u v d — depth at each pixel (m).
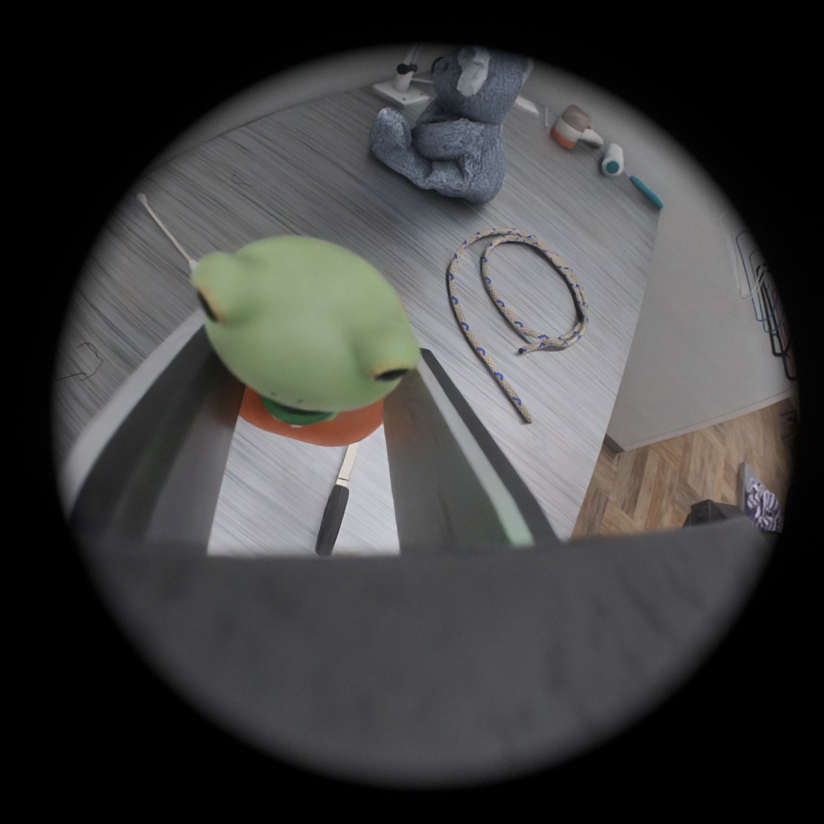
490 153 0.372
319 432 0.082
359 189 0.372
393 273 0.346
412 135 0.381
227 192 0.308
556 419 0.360
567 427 0.362
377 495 0.265
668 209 0.757
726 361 0.956
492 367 0.342
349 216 0.352
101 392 0.214
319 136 0.383
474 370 0.342
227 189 0.309
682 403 1.169
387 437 0.079
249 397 0.076
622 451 1.544
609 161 0.636
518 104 0.621
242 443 0.242
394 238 0.364
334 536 0.219
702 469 1.830
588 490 1.447
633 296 0.512
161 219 0.273
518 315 0.393
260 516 0.231
